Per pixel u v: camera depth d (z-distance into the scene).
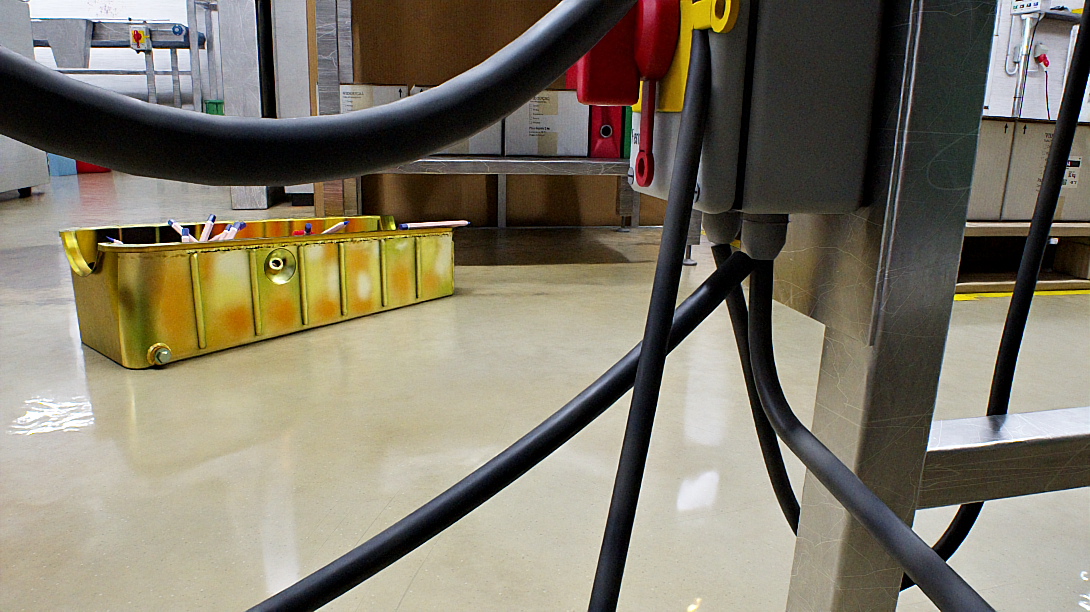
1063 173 0.328
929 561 0.182
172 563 0.507
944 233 0.265
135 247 0.860
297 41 2.443
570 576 0.510
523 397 0.843
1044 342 1.112
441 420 0.772
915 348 0.276
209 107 4.188
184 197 2.822
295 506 0.591
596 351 1.020
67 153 0.100
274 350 0.987
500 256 1.716
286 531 0.554
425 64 2.023
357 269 1.140
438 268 1.284
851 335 0.281
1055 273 1.575
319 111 1.408
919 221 0.262
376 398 0.828
